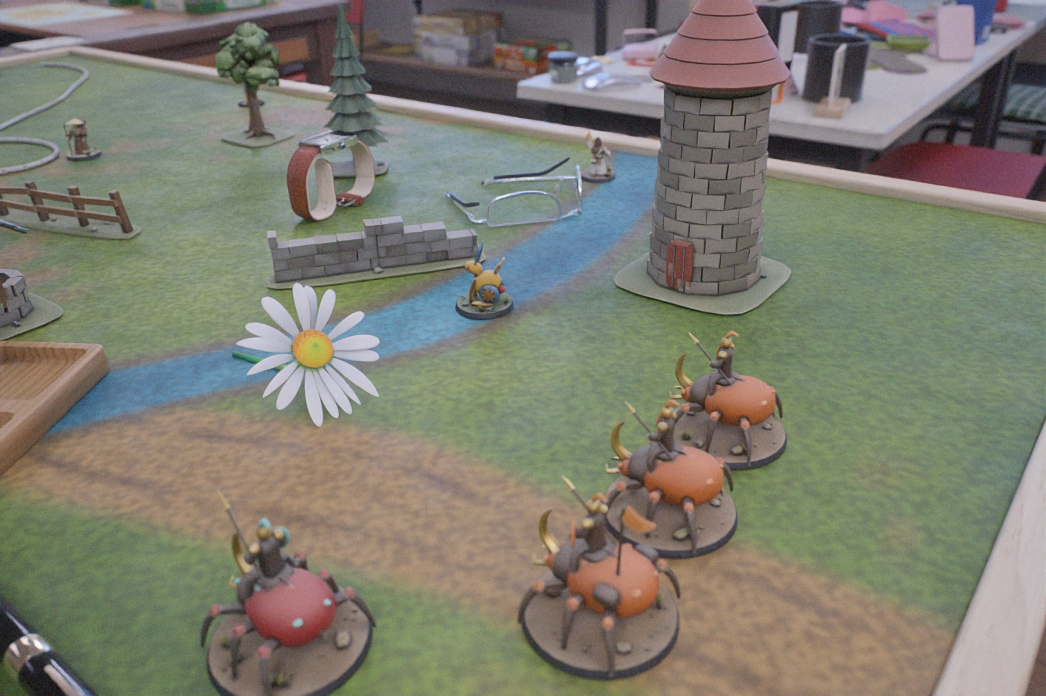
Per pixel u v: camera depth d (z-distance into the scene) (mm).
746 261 478
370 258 521
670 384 406
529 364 425
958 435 365
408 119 848
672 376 412
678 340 443
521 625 279
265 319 475
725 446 356
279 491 343
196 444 372
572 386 406
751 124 445
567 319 467
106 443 375
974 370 410
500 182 665
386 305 487
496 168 703
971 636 261
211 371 427
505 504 332
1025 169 2102
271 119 860
